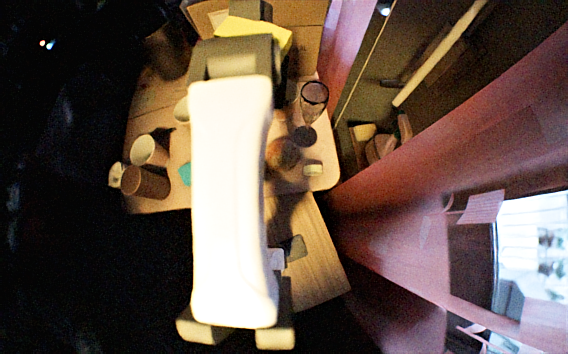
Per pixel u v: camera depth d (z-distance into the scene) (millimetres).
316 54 527
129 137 581
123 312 994
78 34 992
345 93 1041
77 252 1157
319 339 1145
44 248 731
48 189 796
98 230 1214
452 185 284
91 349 530
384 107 676
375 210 616
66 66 1268
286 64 274
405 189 440
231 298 114
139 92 616
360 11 359
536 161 113
